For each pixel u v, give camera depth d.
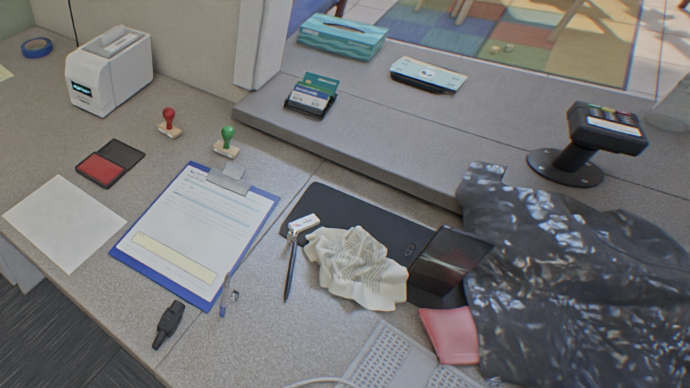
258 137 0.995
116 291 0.725
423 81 1.000
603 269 0.565
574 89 0.935
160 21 1.125
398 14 2.988
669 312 0.542
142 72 1.150
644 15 2.681
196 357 0.632
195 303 0.692
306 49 1.165
